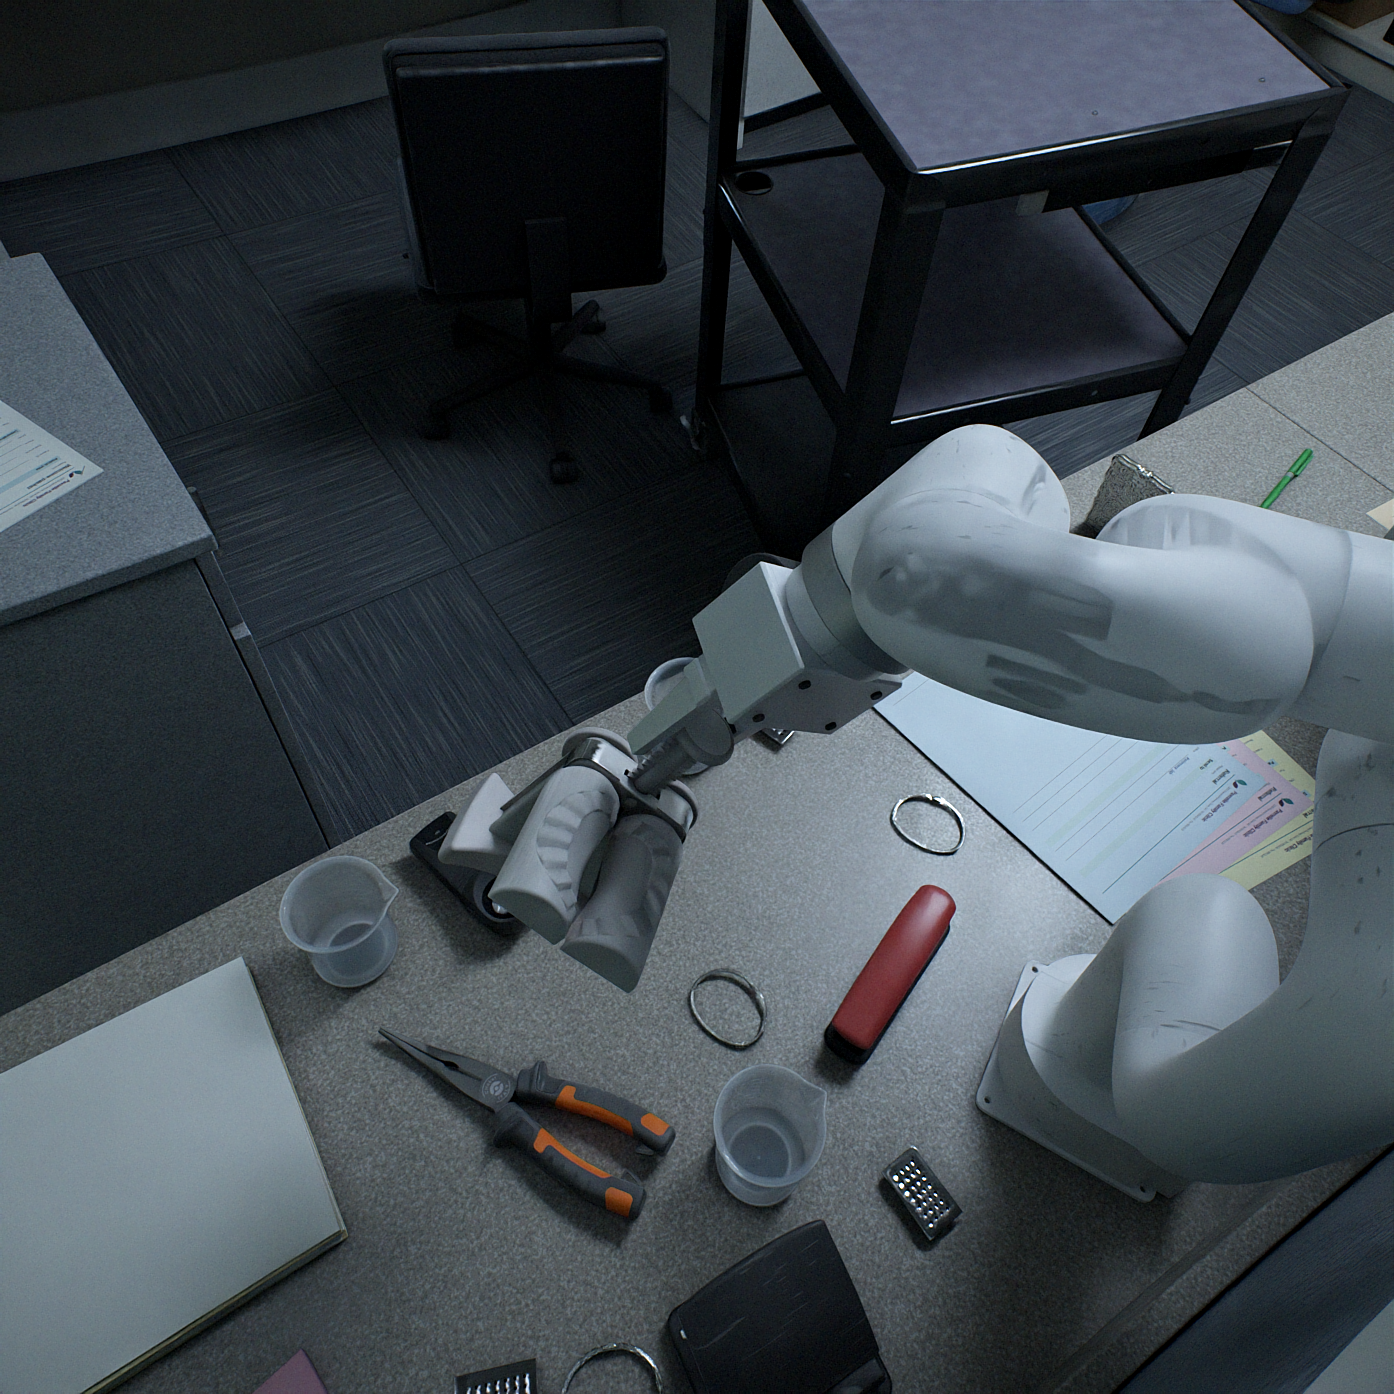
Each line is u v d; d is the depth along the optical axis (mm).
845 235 1947
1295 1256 710
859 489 1769
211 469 2474
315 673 2190
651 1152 846
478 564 2366
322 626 2254
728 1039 913
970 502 463
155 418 2550
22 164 2968
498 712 2160
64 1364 769
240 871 1637
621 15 3551
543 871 581
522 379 2695
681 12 3238
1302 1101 533
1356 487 1310
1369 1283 532
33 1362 770
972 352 1792
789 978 948
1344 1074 506
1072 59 1527
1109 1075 812
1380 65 3503
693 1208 848
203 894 1627
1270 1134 565
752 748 1073
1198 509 483
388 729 2127
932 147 1405
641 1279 822
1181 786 1071
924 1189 863
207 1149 838
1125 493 1194
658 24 3354
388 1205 841
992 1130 891
